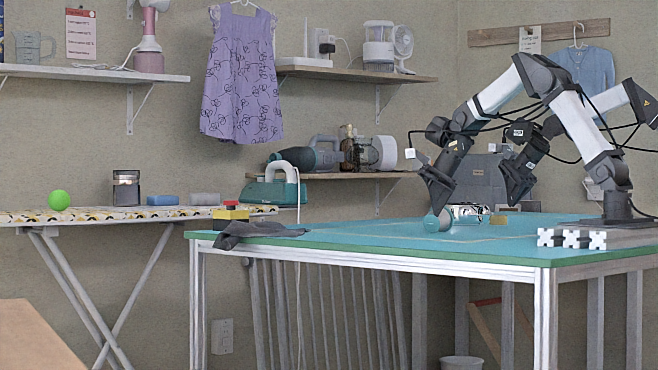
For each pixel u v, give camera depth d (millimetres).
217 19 3377
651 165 4044
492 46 4521
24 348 1634
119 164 3368
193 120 3582
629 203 2426
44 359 1546
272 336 3865
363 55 4002
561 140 4304
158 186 3481
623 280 4130
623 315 4132
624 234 2303
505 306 3861
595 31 4177
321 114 4030
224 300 3696
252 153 3779
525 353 4434
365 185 4218
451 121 2711
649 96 2914
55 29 3192
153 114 3461
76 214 2836
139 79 3202
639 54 4070
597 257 2196
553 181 4332
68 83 3228
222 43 3383
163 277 3502
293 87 3920
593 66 4146
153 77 3209
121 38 3365
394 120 4340
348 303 4158
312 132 3996
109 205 3344
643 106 2918
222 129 3362
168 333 3521
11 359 1545
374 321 4272
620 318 4140
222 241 2636
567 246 2307
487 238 2584
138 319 3432
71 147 3240
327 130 4055
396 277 4287
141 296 3439
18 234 2941
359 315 4206
